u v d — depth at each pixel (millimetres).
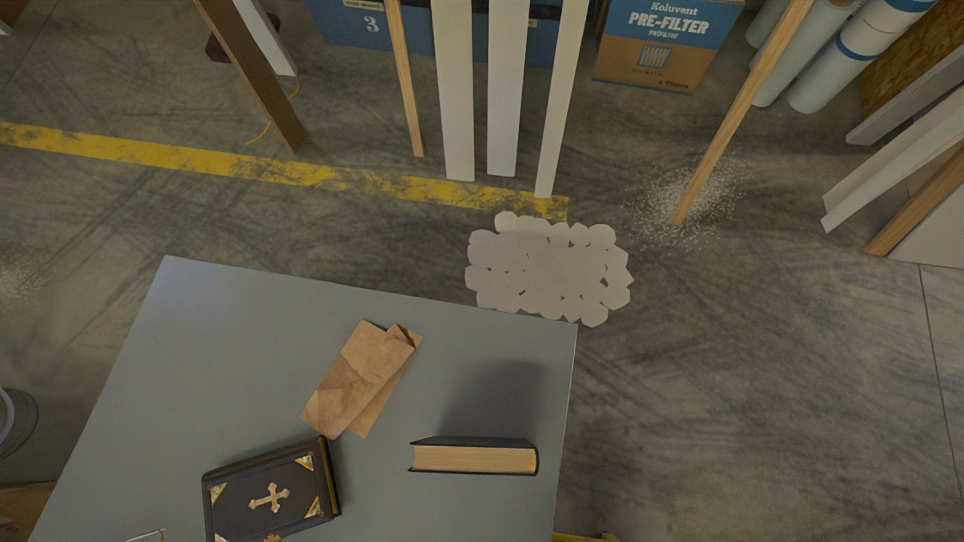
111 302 1562
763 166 1713
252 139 1770
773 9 1743
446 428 715
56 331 1531
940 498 1350
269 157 1743
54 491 692
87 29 1950
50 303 1563
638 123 1779
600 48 1682
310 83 1855
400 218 1654
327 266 1597
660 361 1482
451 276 1582
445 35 1211
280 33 1942
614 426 1419
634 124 1777
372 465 698
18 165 1738
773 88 1688
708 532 1322
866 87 1791
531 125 1779
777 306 1538
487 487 687
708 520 1332
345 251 1615
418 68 1874
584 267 1587
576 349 1497
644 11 1503
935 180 1368
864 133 1678
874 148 1733
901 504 1345
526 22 1180
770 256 1596
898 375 1462
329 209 1669
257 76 1456
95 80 1865
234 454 705
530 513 675
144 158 1746
